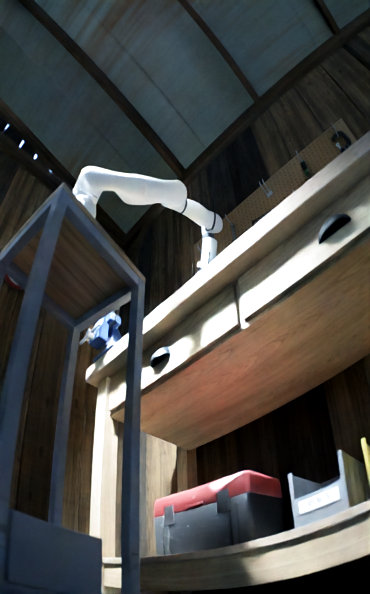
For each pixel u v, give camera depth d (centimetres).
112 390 125.1
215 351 95.6
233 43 213.2
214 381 107.0
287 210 82.6
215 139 250.2
